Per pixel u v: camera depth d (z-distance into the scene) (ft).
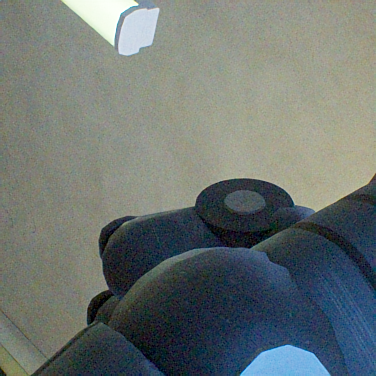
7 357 17.214
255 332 0.238
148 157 11.033
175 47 9.732
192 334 0.239
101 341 0.249
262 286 0.252
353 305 0.260
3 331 17.793
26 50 12.824
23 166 14.409
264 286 0.252
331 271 0.265
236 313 0.242
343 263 0.267
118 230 0.456
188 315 0.245
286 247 0.279
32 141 13.769
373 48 7.389
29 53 12.777
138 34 5.436
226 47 8.996
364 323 0.258
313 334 0.247
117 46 5.387
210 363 0.234
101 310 0.503
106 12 5.370
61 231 14.058
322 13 7.730
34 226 14.919
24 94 13.408
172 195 10.876
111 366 0.238
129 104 10.965
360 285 0.264
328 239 0.281
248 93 8.962
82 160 12.571
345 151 8.095
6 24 13.072
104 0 5.368
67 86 12.161
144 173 11.254
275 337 0.239
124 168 11.640
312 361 0.241
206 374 0.233
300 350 0.240
